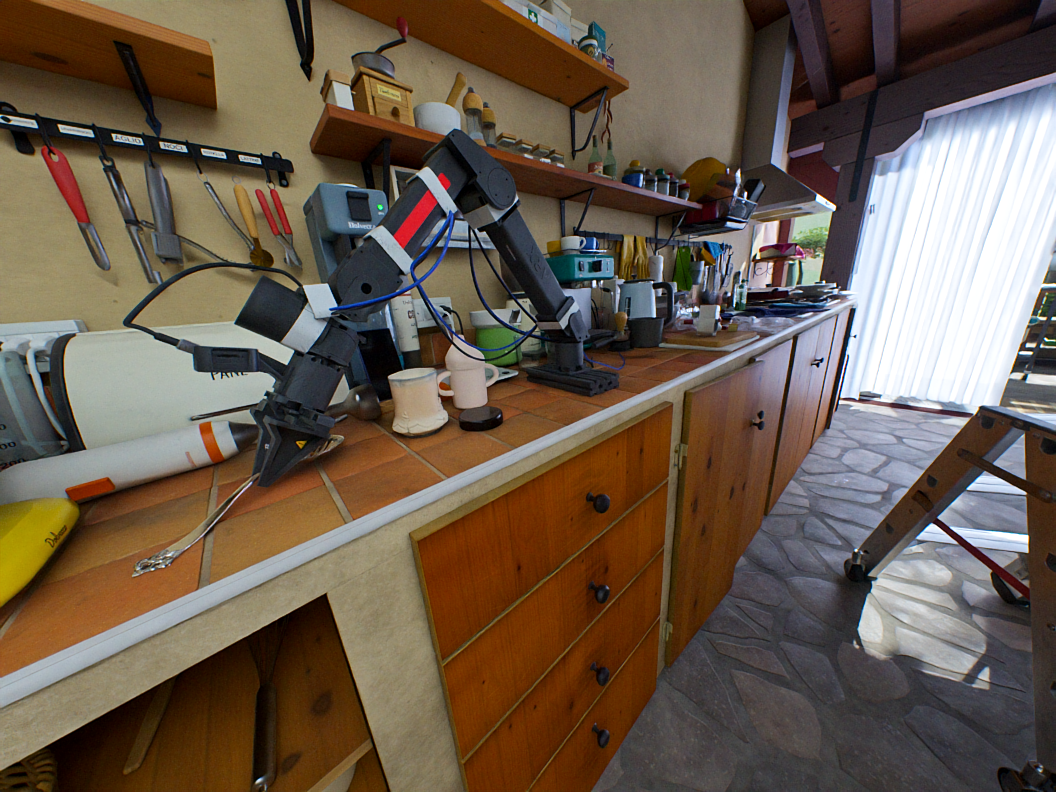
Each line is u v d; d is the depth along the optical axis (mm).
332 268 733
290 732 413
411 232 430
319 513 332
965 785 749
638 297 1221
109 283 619
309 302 379
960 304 2367
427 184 431
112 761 399
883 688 925
